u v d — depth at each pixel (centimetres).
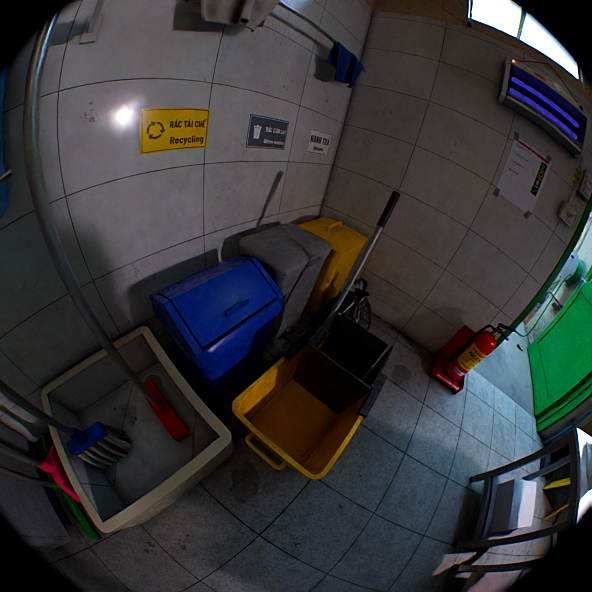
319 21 35.6
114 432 44.6
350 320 66.7
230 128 51.4
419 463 63.4
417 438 72.8
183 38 21.5
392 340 117.3
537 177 41.0
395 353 110.1
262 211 86.2
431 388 94.6
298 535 40.7
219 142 52.1
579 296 73.7
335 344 70.3
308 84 57.9
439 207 81.3
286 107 59.9
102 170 31.4
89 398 49.8
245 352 66.4
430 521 41.2
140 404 60.3
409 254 101.8
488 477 43.6
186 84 32.5
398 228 99.8
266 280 65.1
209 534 35.8
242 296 58.0
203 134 46.4
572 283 91.0
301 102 62.5
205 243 72.0
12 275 20.5
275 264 67.0
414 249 98.9
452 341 101.4
